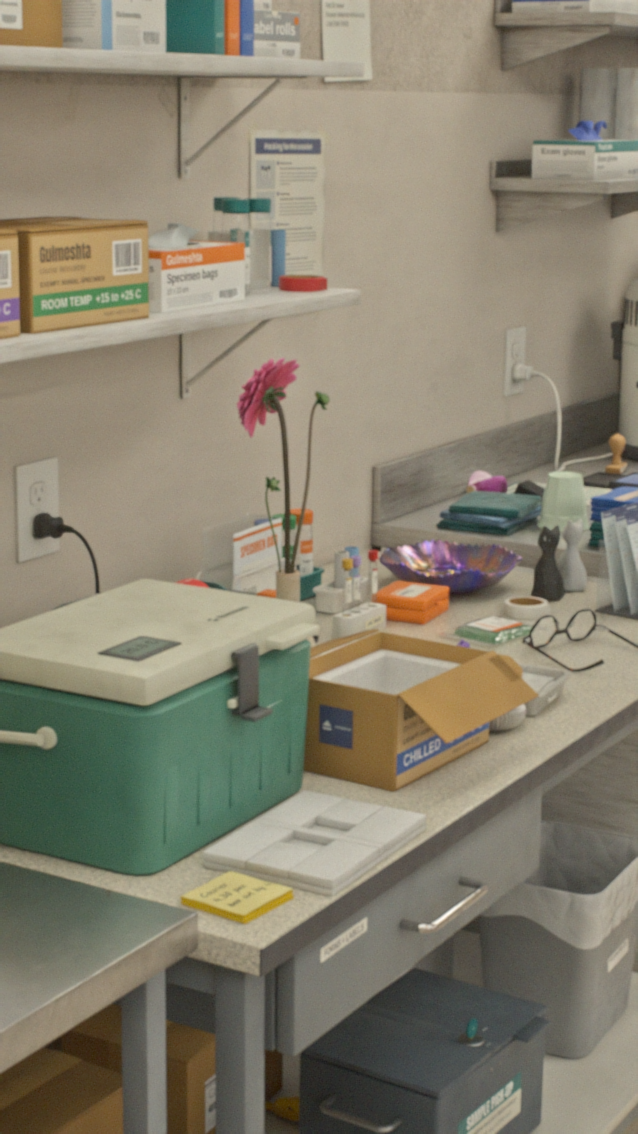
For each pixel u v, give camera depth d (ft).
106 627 6.597
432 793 7.049
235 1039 5.957
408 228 10.905
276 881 6.212
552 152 11.546
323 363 10.288
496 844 7.238
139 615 6.755
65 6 7.314
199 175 9.097
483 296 11.826
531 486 11.380
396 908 6.583
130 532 8.980
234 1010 5.937
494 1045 8.349
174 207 8.957
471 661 7.383
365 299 10.588
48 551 8.447
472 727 7.043
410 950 6.718
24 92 7.958
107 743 6.178
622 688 8.342
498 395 12.182
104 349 8.636
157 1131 5.848
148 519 9.090
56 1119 7.586
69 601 8.647
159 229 8.878
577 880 10.107
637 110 12.173
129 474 8.916
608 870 10.017
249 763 6.684
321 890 6.134
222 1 7.883
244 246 8.416
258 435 9.825
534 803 7.501
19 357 6.940
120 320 7.564
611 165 11.644
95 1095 7.772
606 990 9.586
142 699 6.081
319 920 6.036
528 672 8.309
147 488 9.052
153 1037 5.764
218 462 9.540
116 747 6.163
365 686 7.668
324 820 6.643
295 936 5.917
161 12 7.526
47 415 8.349
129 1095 5.817
